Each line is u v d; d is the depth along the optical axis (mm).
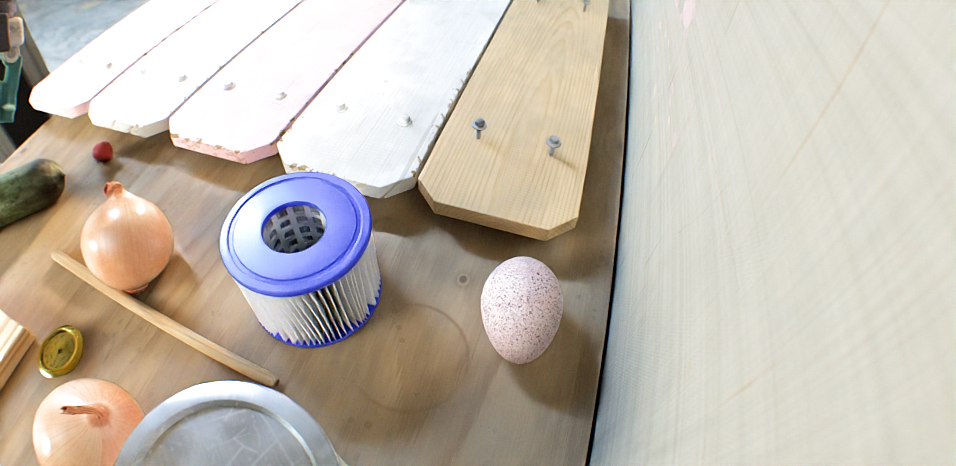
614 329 350
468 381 327
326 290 289
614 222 436
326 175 338
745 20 207
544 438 303
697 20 304
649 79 459
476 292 377
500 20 623
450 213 396
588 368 340
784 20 161
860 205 99
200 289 354
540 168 425
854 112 107
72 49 2071
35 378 279
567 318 367
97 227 296
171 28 569
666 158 322
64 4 2494
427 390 320
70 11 2408
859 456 74
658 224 303
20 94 781
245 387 193
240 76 493
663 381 212
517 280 317
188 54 523
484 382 328
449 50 549
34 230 371
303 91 478
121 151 452
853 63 110
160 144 463
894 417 69
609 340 357
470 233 415
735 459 125
